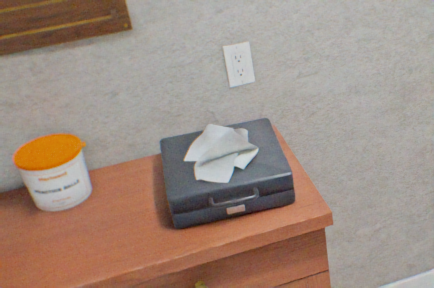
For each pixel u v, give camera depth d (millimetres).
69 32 1535
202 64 1709
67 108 1640
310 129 1927
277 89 1823
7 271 1412
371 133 2013
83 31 1545
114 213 1559
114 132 1715
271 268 1555
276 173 1490
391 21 1846
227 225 1490
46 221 1552
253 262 1526
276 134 1809
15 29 1490
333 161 2014
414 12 1858
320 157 1989
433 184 2210
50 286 1363
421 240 2323
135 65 1647
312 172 2006
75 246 1466
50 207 1574
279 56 1776
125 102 1686
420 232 2301
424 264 2390
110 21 1556
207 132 1620
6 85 1560
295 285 1610
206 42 1684
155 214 1544
